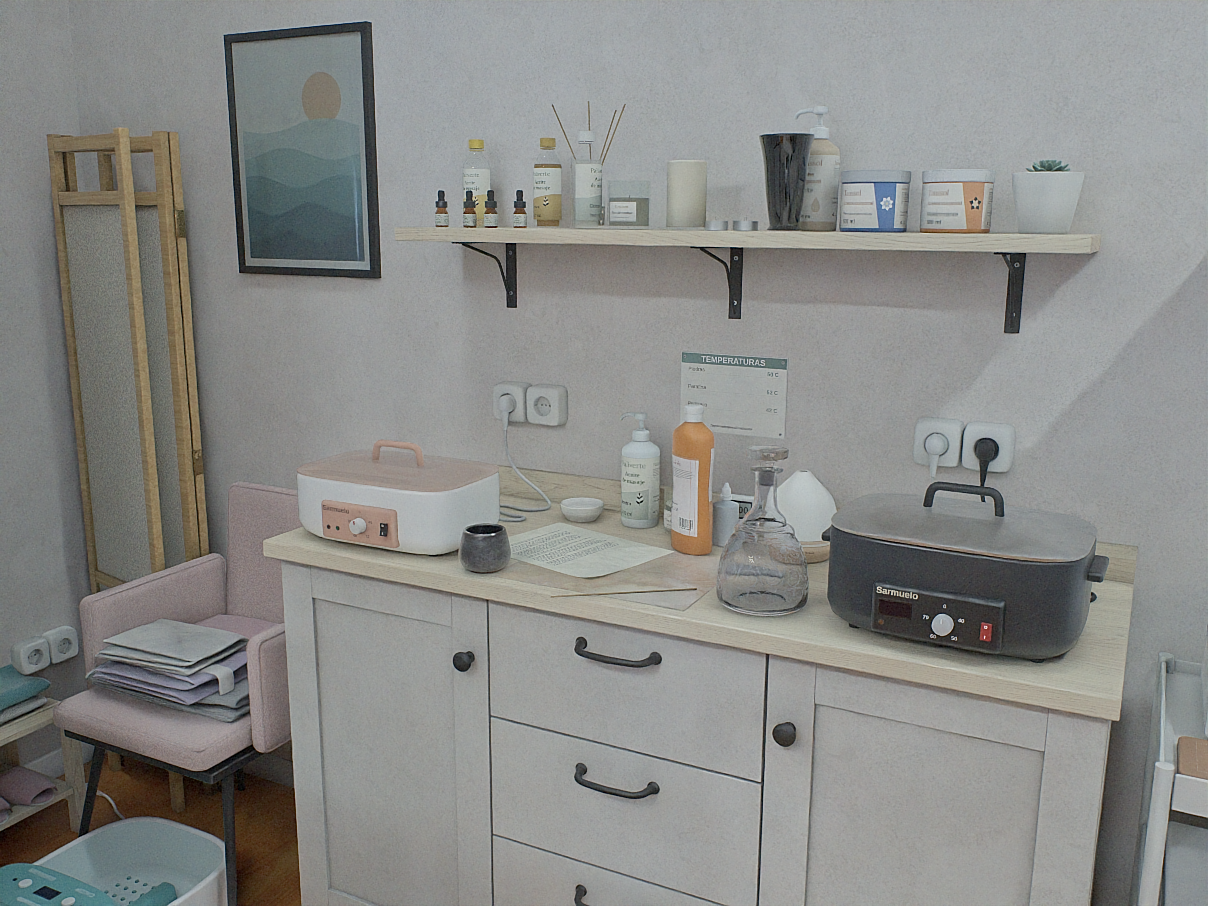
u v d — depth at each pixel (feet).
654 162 6.534
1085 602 4.675
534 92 6.814
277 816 8.554
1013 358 5.804
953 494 6.083
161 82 8.238
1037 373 5.763
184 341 8.132
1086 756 4.509
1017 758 4.670
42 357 8.646
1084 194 5.503
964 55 5.639
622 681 5.494
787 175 5.540
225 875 7.049
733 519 6.244
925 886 4.974
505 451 7.419
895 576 4.764
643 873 5.655
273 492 8.232
